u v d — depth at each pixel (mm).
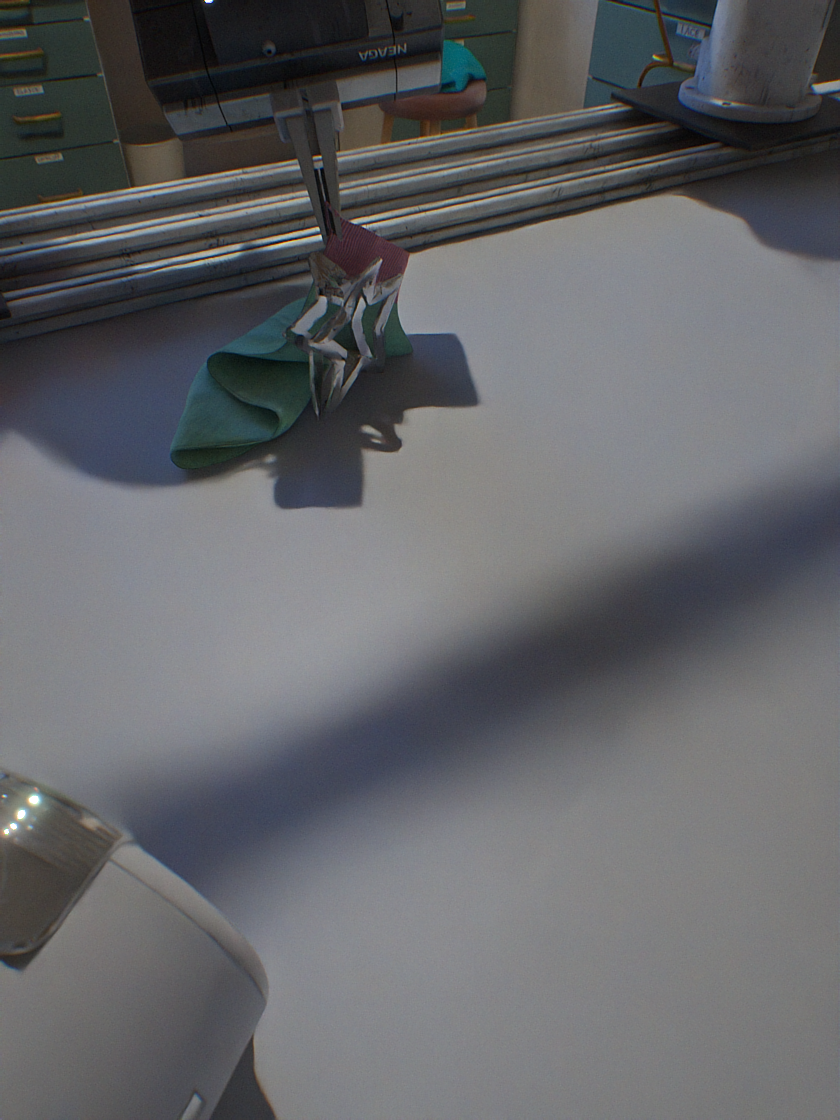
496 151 687
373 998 211
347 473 371
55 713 274
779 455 385
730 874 236
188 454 375
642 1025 207
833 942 222
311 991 212
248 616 307
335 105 369
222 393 404
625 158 683
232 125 400
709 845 242
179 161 2526
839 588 321
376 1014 208
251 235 555
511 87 2728
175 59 353
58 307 455
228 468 373
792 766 262
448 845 241
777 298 504
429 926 224
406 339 448
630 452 385
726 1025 207
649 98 734
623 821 247
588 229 580
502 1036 204
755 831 246
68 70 2043
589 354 452
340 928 223
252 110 381
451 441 390
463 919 225
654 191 637
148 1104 135
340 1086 196
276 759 262
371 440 390
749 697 282
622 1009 209
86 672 286
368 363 406
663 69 1560
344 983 213
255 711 275
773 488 367
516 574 325
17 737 267
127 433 392
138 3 352
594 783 257
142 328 467
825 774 260
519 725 272
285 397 395
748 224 590
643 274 527
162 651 294
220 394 402
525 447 387
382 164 645
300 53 354
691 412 411
